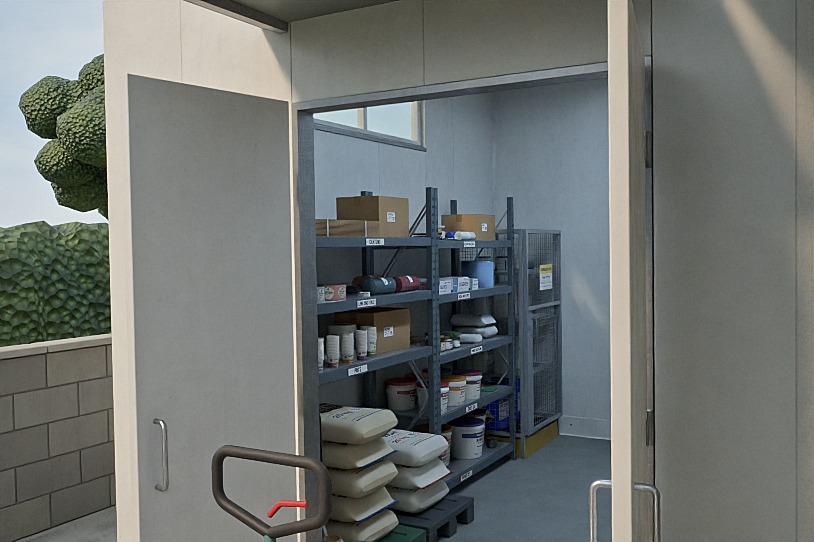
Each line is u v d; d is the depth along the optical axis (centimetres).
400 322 487.8
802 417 223.5
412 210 599.5
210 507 274.7
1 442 458.1
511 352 619.8
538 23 258.6
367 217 468.1
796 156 222.1
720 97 231.4
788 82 222.3
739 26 228.2
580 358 696.8
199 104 269.9
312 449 317.9
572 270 697.7
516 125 719.4
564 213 699.6
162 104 258.8
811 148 220.0
